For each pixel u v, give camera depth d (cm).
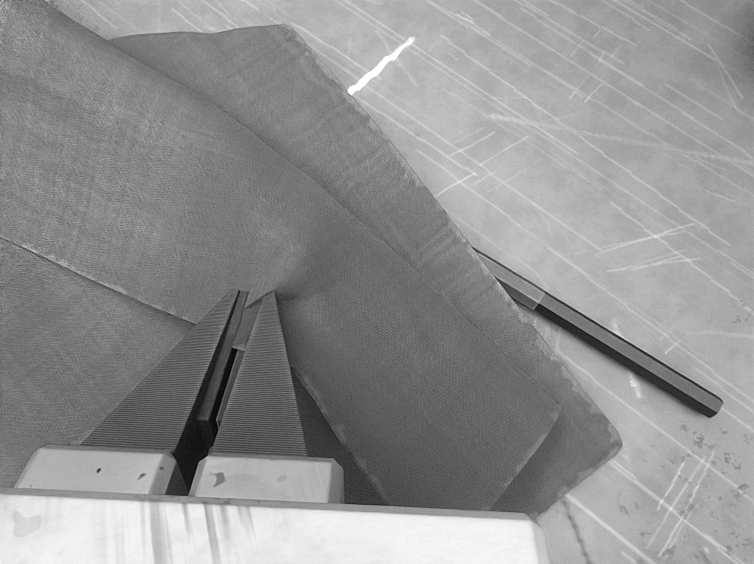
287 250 11.6
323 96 15.6
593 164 15.5
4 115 15.2
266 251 12.0
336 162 15.2
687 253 14.8
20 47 14.6
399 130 16.1
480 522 5.0
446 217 14.6
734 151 15.4
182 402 8.7
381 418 11.1
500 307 14.2
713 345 14.2
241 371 9.3
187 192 13.9
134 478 7.4
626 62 16.2
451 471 11.2
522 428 12.1
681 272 14.7
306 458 7.8
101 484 7.3
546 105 16.0
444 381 12.1
